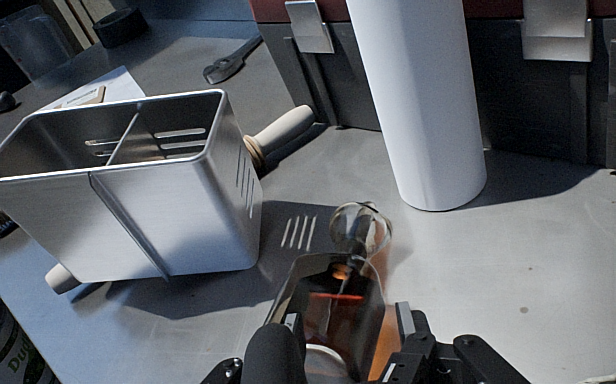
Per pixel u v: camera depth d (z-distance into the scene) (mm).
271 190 515
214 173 343
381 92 359
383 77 347
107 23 1187
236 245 407
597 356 285
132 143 398
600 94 350
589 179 386
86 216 373
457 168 385
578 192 380
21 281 542
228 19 1008
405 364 187
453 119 359
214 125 352
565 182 391
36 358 1586
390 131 380
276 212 484
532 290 330
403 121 363
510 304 328
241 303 408
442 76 338
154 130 433
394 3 307
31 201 358
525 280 338
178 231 389
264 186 524
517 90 390
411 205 424
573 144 384
